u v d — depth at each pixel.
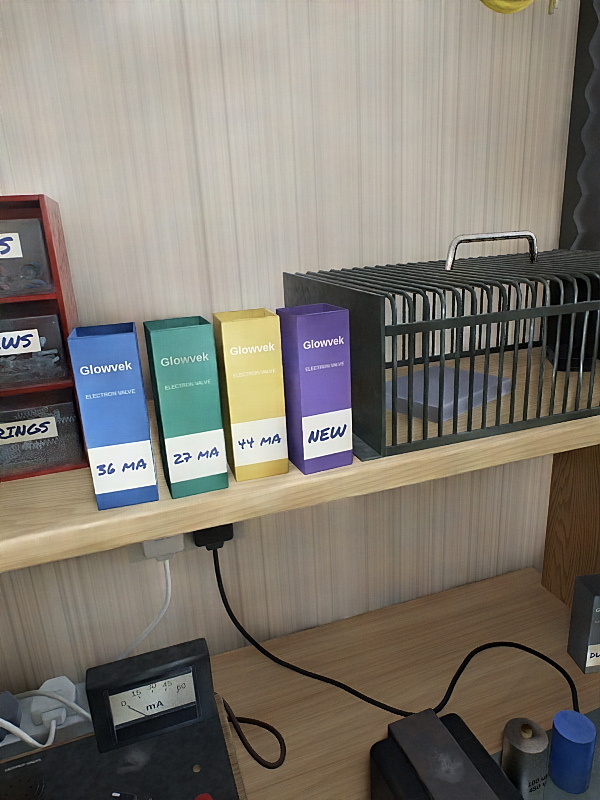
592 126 0.750
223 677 0.737
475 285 0.440
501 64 0.700
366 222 0.700
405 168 0.697
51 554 0.358
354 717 0.668
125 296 0.632
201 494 0.392
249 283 0.674
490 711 0.667
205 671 0.572
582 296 0.679
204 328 0.362
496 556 0.933
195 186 0.624
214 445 0.386
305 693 0.706
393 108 0.672
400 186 0.702
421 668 0.735
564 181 0.776
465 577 0.923
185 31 0.580
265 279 0.679
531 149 0.746
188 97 0.598
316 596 0.835
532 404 0.532
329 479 0.409
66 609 0.713
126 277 0.627
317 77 0.634
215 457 0.389
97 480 0.370
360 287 0.451
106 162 0.590
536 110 0.733
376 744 0.450
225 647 0.808
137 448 0.371
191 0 0.574
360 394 0.455
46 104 0.559
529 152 0.747
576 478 0.777
